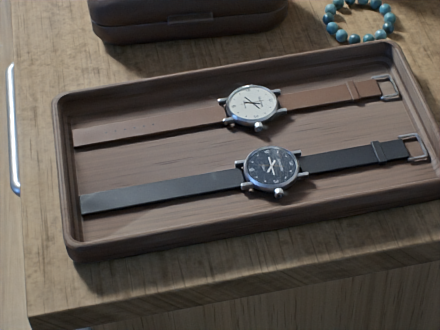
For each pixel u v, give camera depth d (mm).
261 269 582
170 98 682
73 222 602
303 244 594
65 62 724
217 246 596
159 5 700
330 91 675
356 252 588
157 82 675
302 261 585
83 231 602
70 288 579
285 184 610
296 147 643
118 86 672
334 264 588
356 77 689
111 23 707
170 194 615
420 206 611
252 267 583
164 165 638
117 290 576
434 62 705
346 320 664
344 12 750
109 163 641
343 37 718
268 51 722
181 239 586
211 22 715
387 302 657
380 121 657
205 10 706
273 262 585
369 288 637
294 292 622
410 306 667
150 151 647
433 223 601
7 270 1570
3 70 1917
